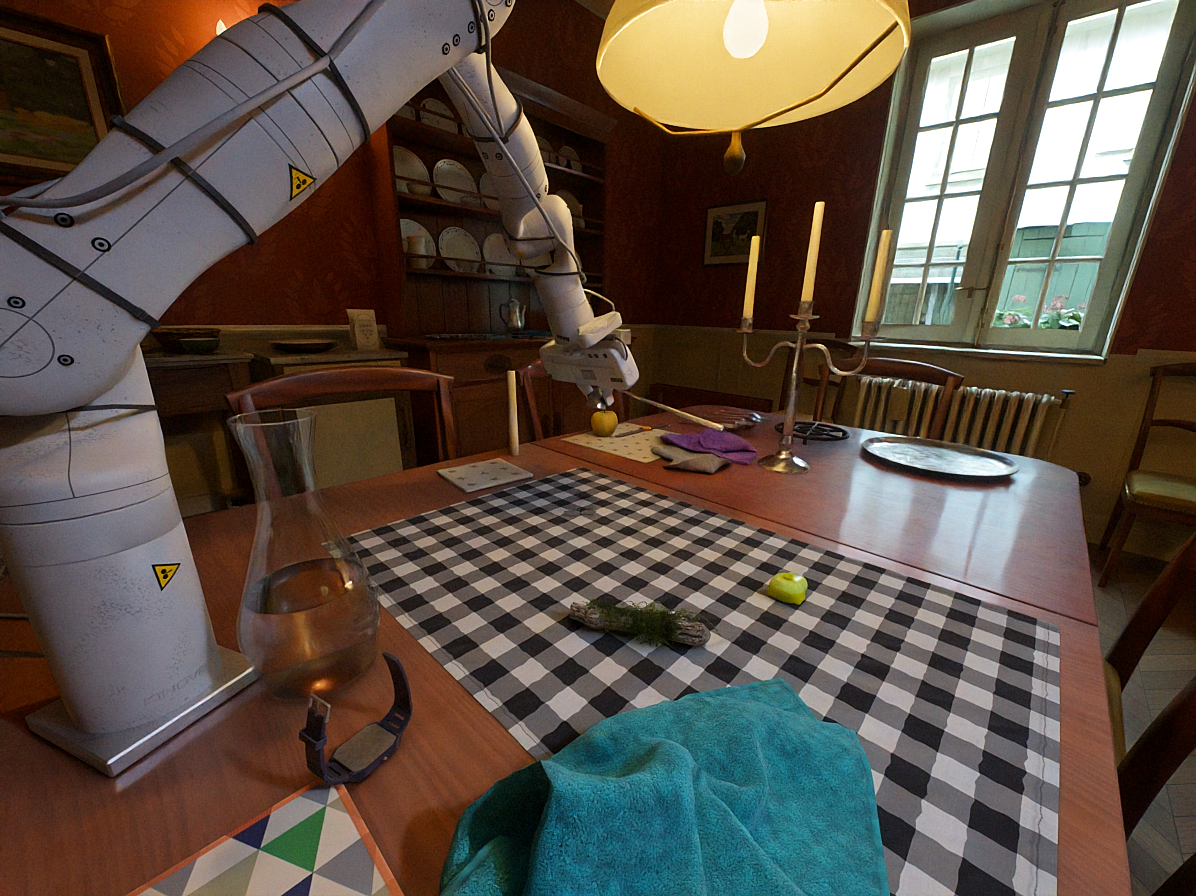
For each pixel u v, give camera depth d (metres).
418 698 0.403
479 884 0.242
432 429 2.248
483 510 0.781
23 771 0.329
